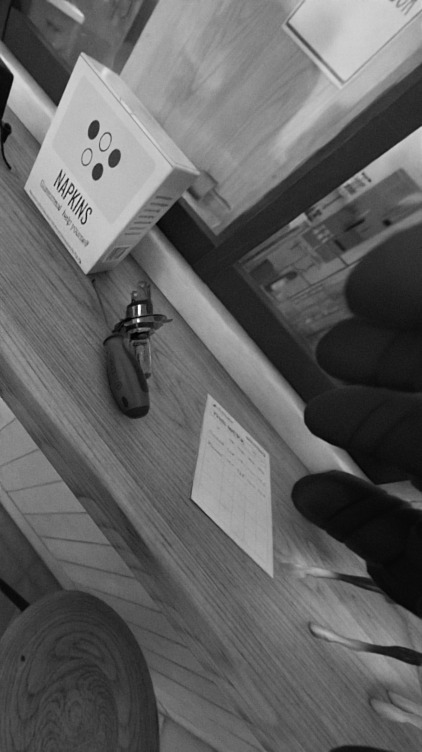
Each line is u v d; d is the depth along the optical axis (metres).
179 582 0.172
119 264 0.315
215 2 0.892
